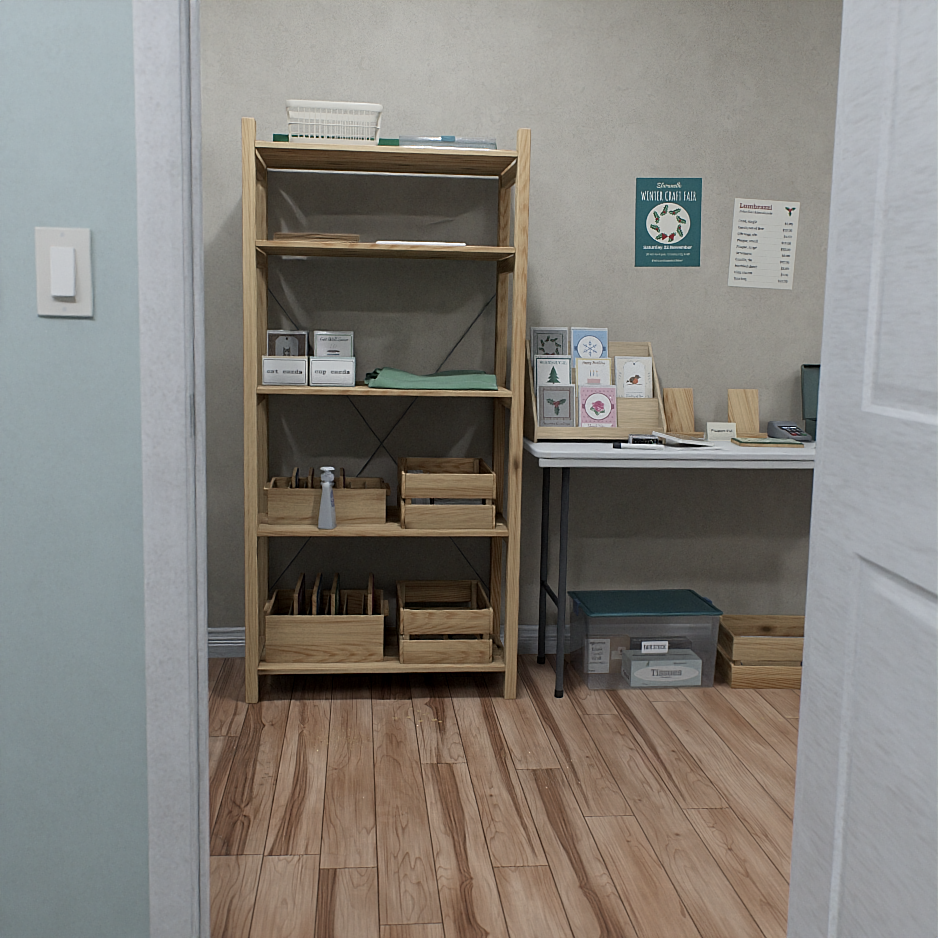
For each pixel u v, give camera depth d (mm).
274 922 2042
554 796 2604
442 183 3494
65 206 1472
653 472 3686
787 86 3564
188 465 1533
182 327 1499
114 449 1520
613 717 3131
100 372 1504
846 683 1529
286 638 3228
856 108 1514
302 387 3138
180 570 1540
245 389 3068
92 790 1578
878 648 1429
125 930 1610
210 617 3599
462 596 3620
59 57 1448
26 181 1463
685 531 3724
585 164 3531
